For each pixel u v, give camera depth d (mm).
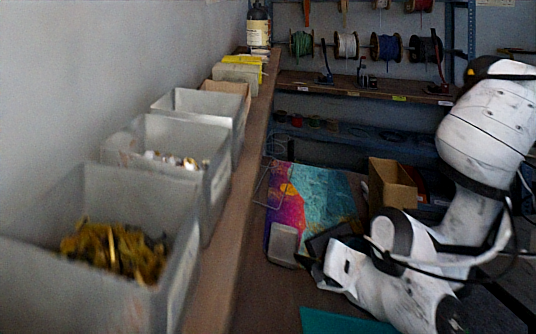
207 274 232
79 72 312
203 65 741
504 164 493
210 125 343
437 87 1909
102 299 163
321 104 2431
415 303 468
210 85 617
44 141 268
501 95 516
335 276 558
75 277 168
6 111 232
